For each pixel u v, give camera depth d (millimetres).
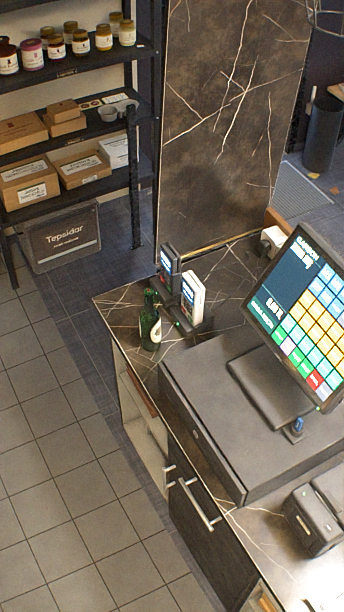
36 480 2277
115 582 2014
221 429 1333
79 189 2805
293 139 3763
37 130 2442
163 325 1669
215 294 1753
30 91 2579
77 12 2402
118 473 2319
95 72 2687
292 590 1182
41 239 2876
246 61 1343
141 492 2268
